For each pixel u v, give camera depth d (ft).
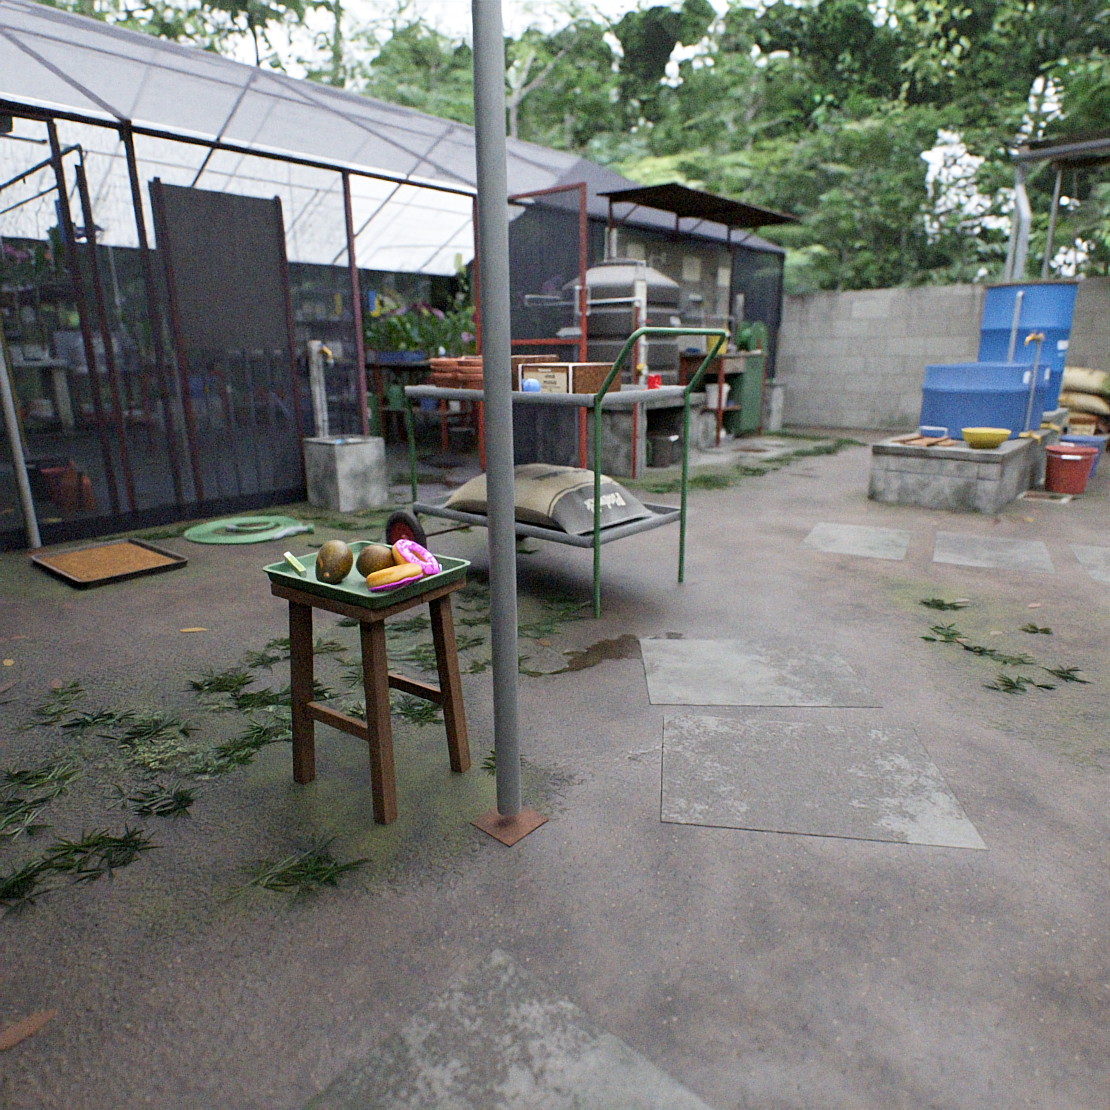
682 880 4.230
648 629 8.028
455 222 35.374
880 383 27.129
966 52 46.484
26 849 4.549
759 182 42.724
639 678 6.835
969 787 5.096
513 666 4.428
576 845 4.537
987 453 13.167
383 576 4.333
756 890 4.145
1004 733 5.797
